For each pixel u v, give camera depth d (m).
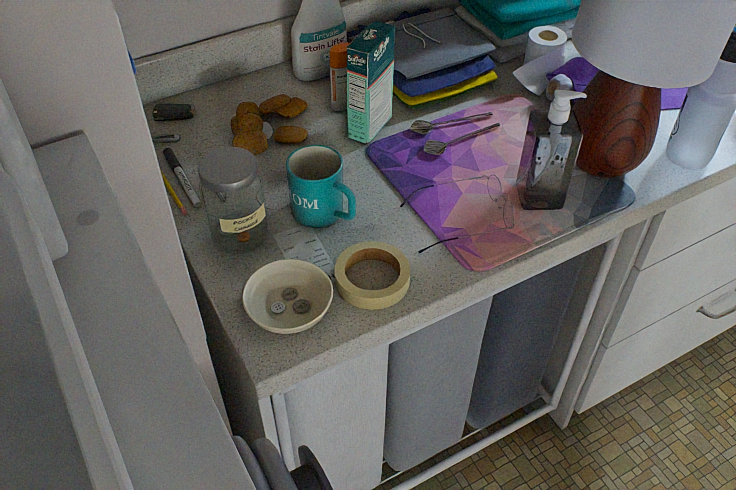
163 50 1.255
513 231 1.069
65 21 0.434
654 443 1.779
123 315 0.380
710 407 1.847
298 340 0.940
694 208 1.275
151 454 0.327
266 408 1.029
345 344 0.937
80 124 0.484
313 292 0.983
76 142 0.475
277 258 1.035
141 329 0.374
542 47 1.294
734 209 1.373
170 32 1.239
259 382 0.897
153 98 1.278
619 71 0.964
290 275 0.998
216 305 0.978
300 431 1.250
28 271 0.243
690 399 1.863
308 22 1.245
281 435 1.160
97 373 0.356
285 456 1.214
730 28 0.933
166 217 0.576
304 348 0.931
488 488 1.700
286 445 1.185
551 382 1.760
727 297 1.715
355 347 0.953
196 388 0.351
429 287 1.001
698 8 0.881
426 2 1.447
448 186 1.134
